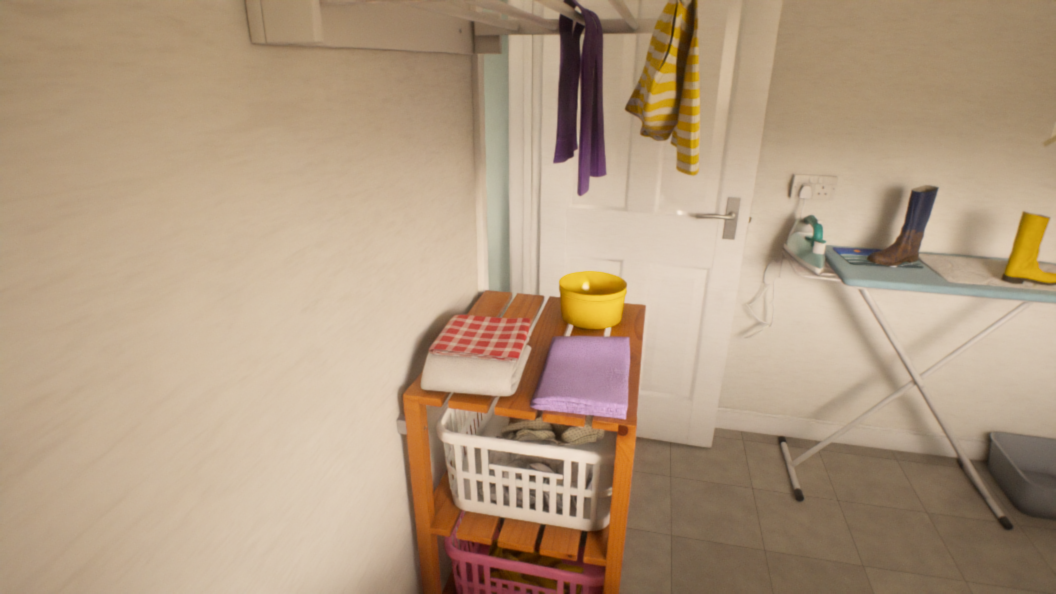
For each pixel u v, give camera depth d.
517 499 1.120
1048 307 1.968
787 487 2.101
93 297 0.421
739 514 1.975
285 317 0.661
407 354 1.025
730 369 2.348
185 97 0.488
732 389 2.381
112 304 0.438
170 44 0.467
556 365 1.024
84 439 0.423
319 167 0.700
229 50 0.533
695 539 1.871
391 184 0.899
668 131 0.789
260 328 0.618
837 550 1.820
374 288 0.875
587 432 1.249
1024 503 1.936
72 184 0.397
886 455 2.269
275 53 0.598
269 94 0.596
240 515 0.611
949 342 2.098
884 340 2.153
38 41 0.363
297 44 0.603
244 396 0.602
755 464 2.225
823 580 1.712
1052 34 1.671
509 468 1.034
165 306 0.489
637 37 1.812
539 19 0.929
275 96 0.606
